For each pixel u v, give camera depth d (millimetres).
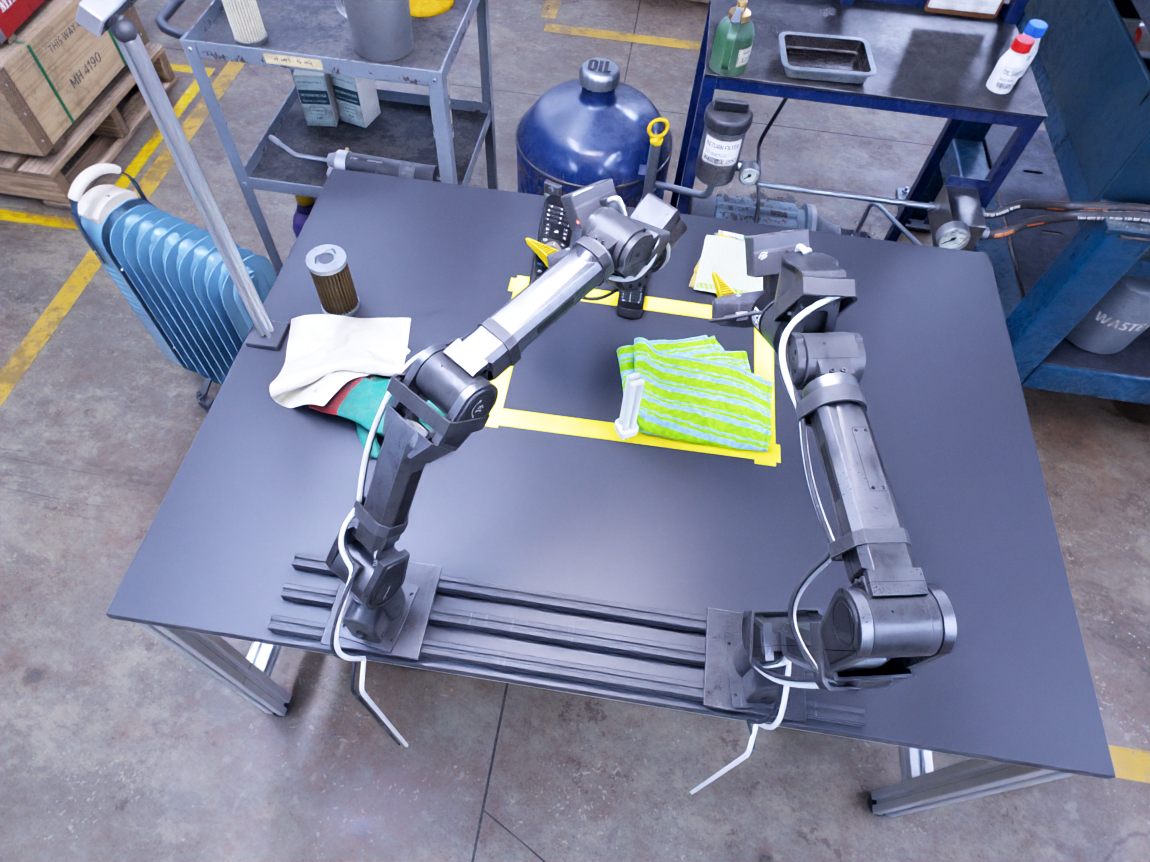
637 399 1120
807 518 1154
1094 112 1585
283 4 1665
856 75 1515
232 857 1476
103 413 2039
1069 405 2192
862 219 1950
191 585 1054
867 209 1921
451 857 1491
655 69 3081
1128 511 2000
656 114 1784
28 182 2410
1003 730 990
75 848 1473
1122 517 1989
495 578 1079
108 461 1957
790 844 1528
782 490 1180
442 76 1502
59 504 1883
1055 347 1853
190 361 1957
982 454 1234
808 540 1133
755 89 1563
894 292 1434
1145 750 1660
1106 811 1587
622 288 948
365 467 841
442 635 1029
